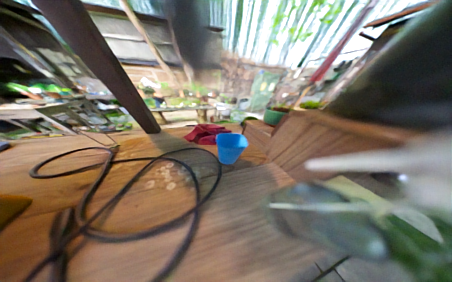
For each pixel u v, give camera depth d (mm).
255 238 121
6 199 131
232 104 4395
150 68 3017
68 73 2533
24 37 1998
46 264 93
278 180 198
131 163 229
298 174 186
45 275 94
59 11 143
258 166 231
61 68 2438
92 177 192
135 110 281
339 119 124
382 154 52
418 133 90
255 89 2724
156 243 115
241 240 119
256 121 318
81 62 2531
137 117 299
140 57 2804
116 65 210
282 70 3525
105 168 202
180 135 360
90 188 164
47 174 196
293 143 182
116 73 211
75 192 165
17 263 100
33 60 1676
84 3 1938
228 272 99
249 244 117
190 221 135
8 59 2098
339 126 117
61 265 96
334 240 61
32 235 118
